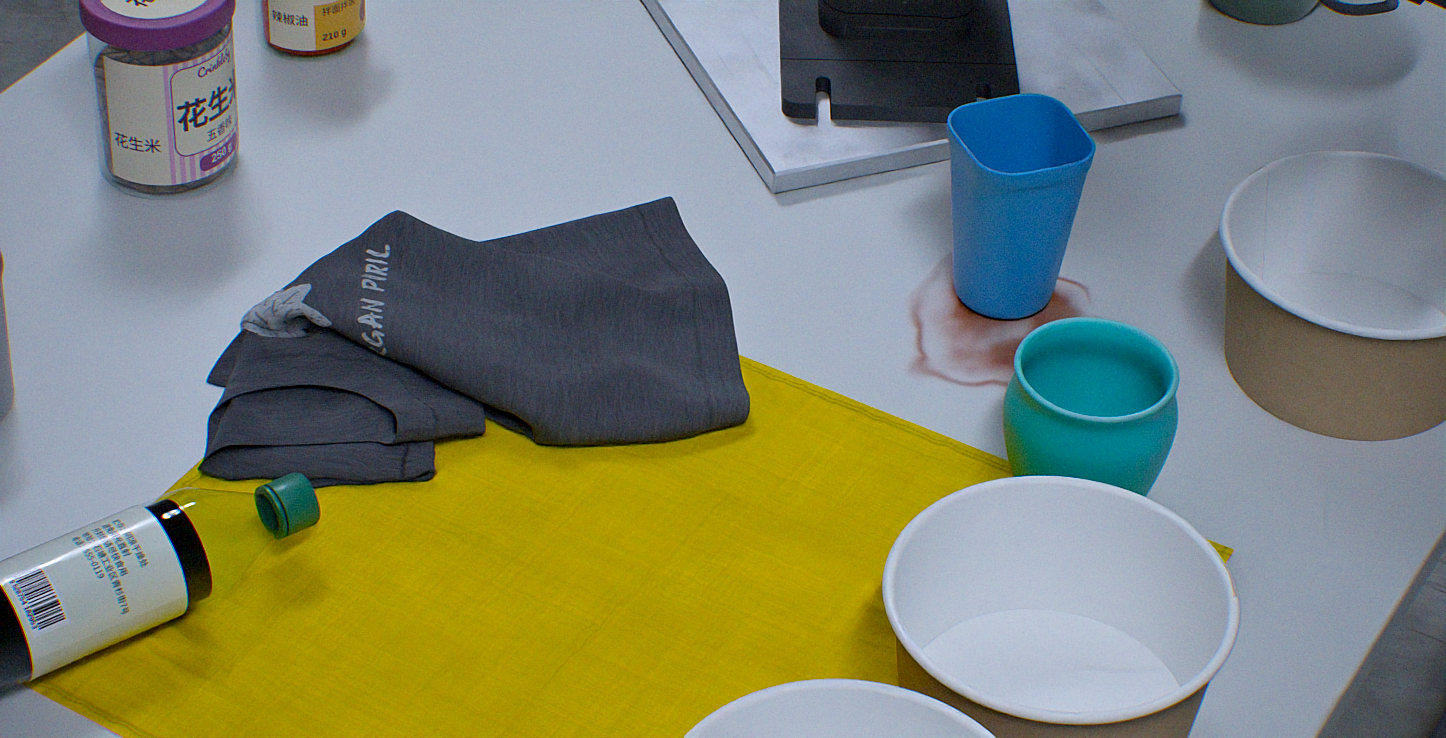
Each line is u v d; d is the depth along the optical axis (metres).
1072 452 1.425
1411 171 1.584
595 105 1.730
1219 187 1.694
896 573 1.336
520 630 1.407
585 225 1.631
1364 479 1.511
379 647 1.394
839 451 1.511
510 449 1.502
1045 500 1.386
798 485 1.490
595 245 1.624
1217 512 1.488
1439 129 1.747
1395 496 1.502
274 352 1.522
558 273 1.566
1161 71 1.754
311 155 1.683
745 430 1.520
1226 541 1.472
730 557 1.450
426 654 1.392
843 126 1.698
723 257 1.627
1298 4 1.804
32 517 1.452
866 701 1.281
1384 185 1.593
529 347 1.531
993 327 1.590
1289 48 1.804
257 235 1.626
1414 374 1.502
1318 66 1.791
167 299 1.582
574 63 1.761
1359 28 1.825
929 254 1.636
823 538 1.462
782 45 1.739
